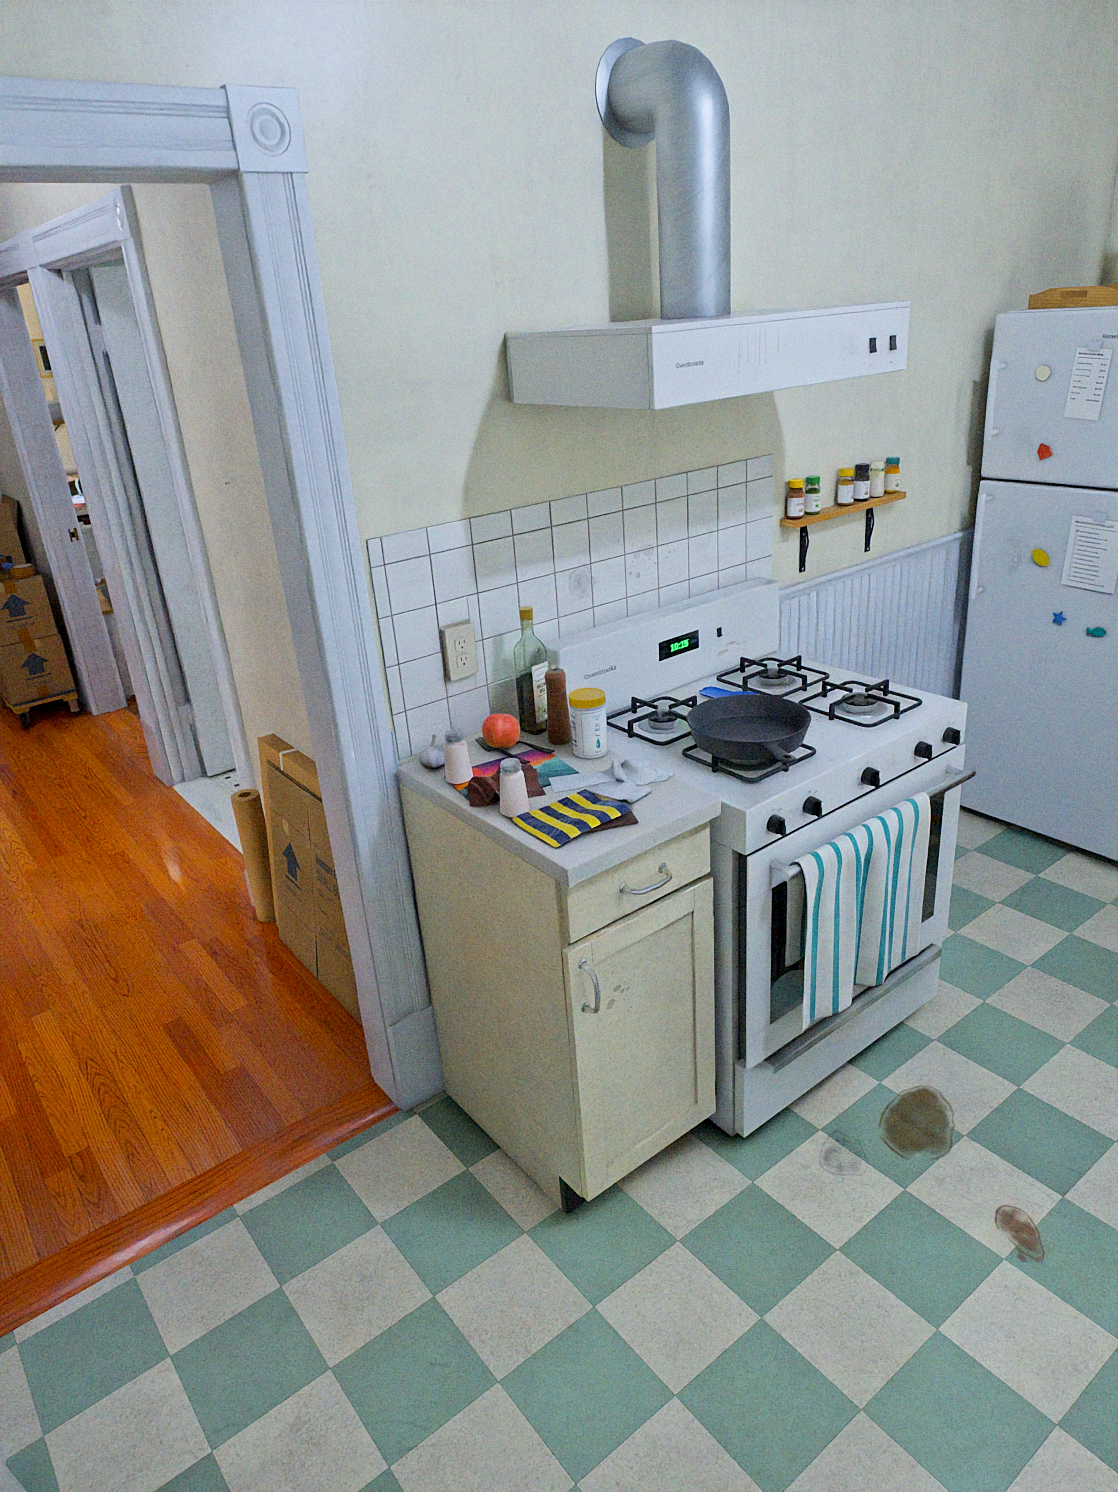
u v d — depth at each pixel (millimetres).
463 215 1958
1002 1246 2028
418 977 2396
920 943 2513
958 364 3078
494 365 2091
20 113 1473
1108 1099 2364
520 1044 2102
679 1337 1899
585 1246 2097
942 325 2976
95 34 1517
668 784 2011
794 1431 1729
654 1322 1931
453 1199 2231
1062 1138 2268
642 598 2526
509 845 1878
